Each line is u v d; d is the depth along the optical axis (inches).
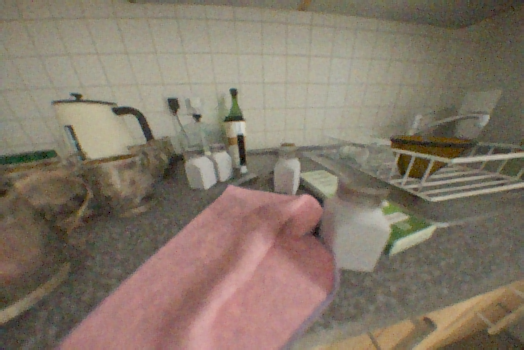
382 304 4.16
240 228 7.05
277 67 20.98
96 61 17.39
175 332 3.34
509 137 22.95
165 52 18.24
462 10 18.24
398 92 25.39
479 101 22.81
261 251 5.56
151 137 16.00
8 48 15.33
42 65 16.56
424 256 5.56
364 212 4.26
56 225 7.61
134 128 21.19
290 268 5.28
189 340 3.14
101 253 6.12
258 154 24.39
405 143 10.57
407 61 23.43
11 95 17.09
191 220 8.11
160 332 3.59
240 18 18.06
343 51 21.43
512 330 23.22
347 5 17.79
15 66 16.09
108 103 13.55
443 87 26.35
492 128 24.71
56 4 14.73
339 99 24.29
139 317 3.92
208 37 18.34
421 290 4.44
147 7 16.23
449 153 9.17
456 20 20.30
